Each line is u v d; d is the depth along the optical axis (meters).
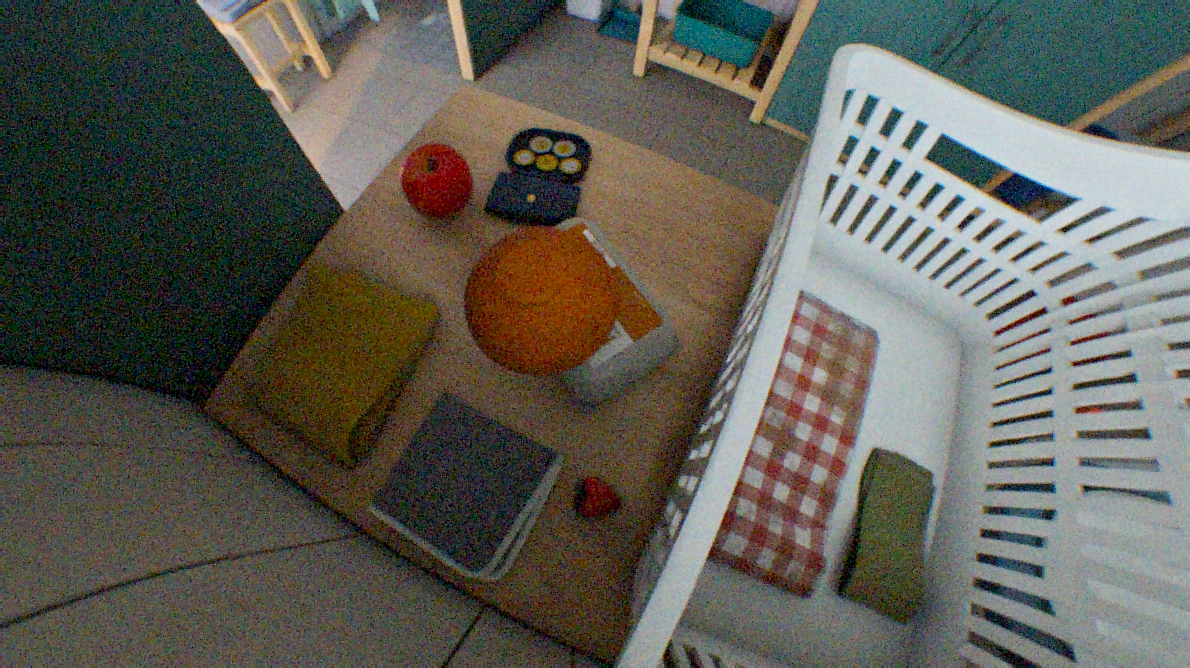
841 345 0.392
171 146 0.254
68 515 0.144
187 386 0.348
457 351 0.389
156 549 0.149
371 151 1.583
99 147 0.222
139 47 0.219
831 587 0.319
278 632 0.146
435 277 0.416
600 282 0.300
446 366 0.384
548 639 0.305
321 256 0.419
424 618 0.236
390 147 1.593
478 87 1.741
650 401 0.382
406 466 0.339
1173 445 0.231
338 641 0.163
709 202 0.468
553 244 0.296
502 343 0.291
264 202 0.355
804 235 0.191
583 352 0.302
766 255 0.379
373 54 1.825
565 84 1.769
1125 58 0.976
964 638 0.269
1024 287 0.336
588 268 0.296
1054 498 0.261
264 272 0.392
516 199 0.438
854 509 0.345
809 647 0.300
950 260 1.554
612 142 0.493
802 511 0.335
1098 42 0.967
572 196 0.443
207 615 0.132
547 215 0.432
